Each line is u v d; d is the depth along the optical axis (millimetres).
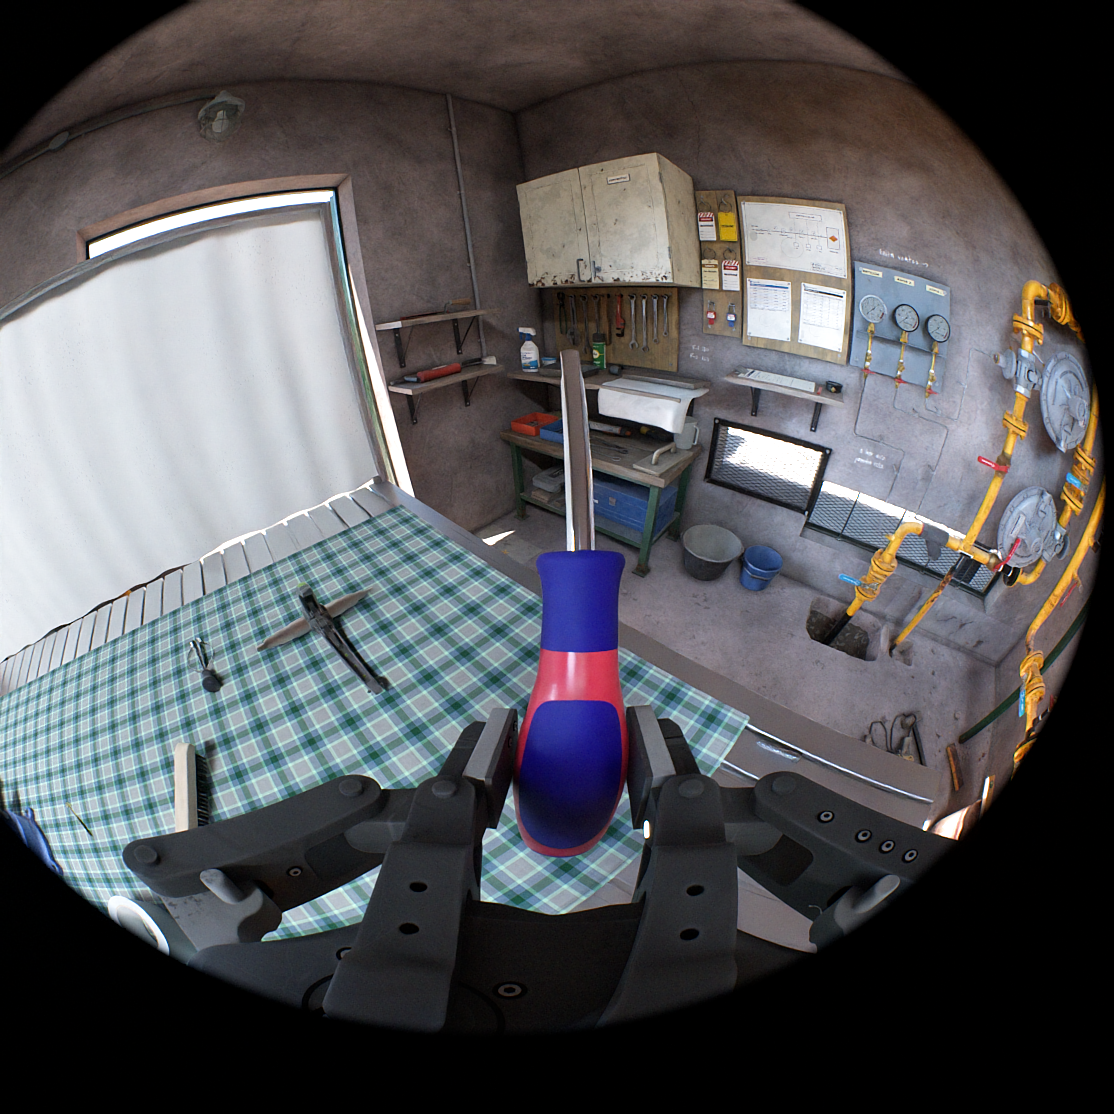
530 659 432
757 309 1098
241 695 378
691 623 1376
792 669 1023
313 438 809
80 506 462
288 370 707
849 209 574
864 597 961
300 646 468
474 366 1680
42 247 322
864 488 1031
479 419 1917
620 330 1630
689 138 829
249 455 708
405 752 321
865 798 121
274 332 651
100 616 484
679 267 1053
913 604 887
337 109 769
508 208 1517
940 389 606
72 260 455
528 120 1220
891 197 391
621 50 524
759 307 1087
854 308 793
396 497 857
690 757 60
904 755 394
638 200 938
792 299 966
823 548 1267
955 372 532
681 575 1648
